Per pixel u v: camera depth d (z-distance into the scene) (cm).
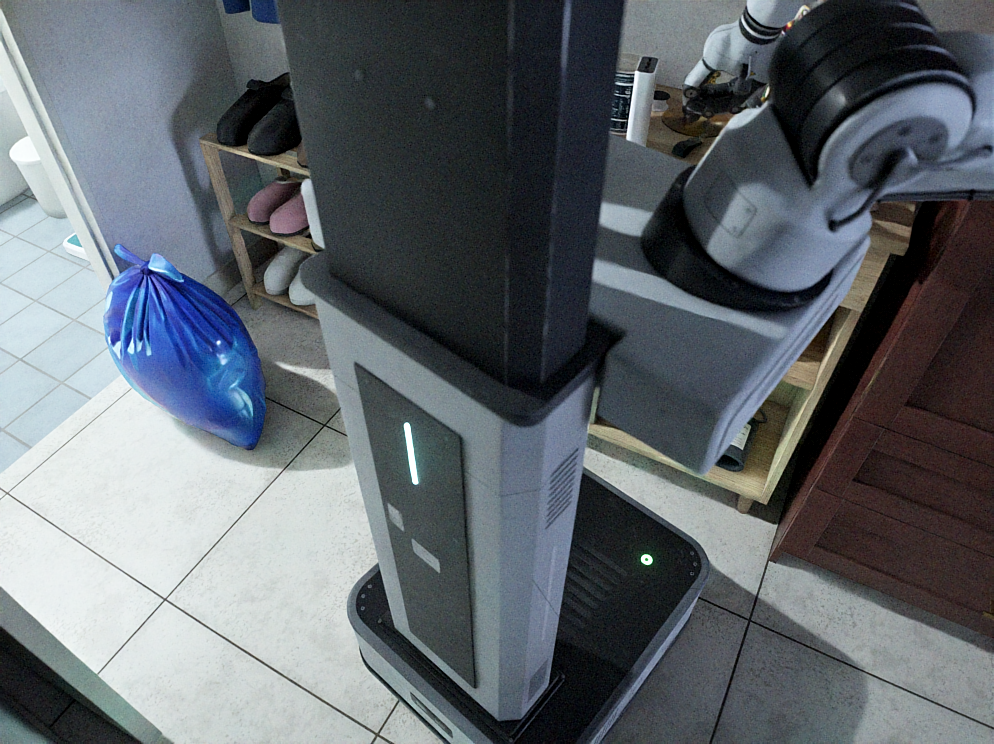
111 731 130.6
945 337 100.7
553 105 38.3
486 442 58.4
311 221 77.3
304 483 171.9
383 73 43.6
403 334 58.5
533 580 74.2
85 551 157.9
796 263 56.2
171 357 159.1
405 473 73.9
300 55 48.4
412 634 112.1
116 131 169.4
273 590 151.9
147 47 168.5
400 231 52.3
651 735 131.3
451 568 81.0
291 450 179.0
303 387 194.4
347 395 73.3
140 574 154.1
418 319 57.8
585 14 36.0
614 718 120.7
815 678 138.5
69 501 167.4
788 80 50.3
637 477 173.5
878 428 117.0
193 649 142.4
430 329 57.4
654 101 128.9
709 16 126.3
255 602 149.9
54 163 162.5
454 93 40.5
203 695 135.9
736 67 97.0
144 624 145.9
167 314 157.1
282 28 48.0
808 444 167.9
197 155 194.6
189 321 157.7
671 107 130.5
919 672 138.9
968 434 109.0
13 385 194.4
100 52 158.2
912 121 44.7
